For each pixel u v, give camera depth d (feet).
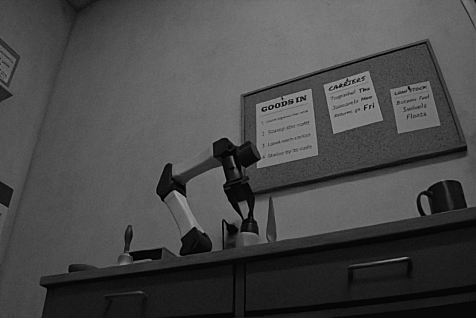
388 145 4.727
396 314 2.655
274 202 5.290
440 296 2.479
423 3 5.354
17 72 8.940
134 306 3.710
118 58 8.830
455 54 4.771
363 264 2.711
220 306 3.273
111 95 8.315
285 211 5.150
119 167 7.183
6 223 8.019
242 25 7.181
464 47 4.737
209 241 4.330
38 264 7.184
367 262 2.818
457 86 4.592
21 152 8.668
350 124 5.121
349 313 2.752
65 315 4.100
